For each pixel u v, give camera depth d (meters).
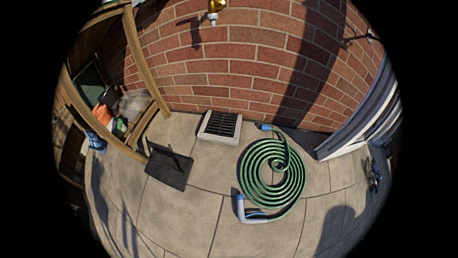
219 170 0.470
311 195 0.337
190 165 0.470
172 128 0.628
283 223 0.282
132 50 0.253
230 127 0.577
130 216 0.243
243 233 0.278
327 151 0.369
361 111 0.149
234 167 0.477
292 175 0.412
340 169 0.372
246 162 0.474
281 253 0.163
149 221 0.266
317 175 0.397
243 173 0.447
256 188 0.398
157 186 0.401
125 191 0.336
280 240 0.222
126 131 0.375
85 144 0.382
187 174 0.442
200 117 0.677
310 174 0.410
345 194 0.248
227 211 0.350
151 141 0.567
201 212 0.344
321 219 0.225
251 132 0.596
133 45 0.233
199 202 0.374
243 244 0.238
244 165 0.470
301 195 0.352
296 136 0.564
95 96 0.389
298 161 0.454
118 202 0.268
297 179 0.399
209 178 0.446
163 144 0.555
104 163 0.408
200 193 0.400
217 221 0.321
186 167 0.463
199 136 0.542
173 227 0.277
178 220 0.306
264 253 0.187
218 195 0.397
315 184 0.369
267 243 0.226
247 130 0.605
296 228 0.245
